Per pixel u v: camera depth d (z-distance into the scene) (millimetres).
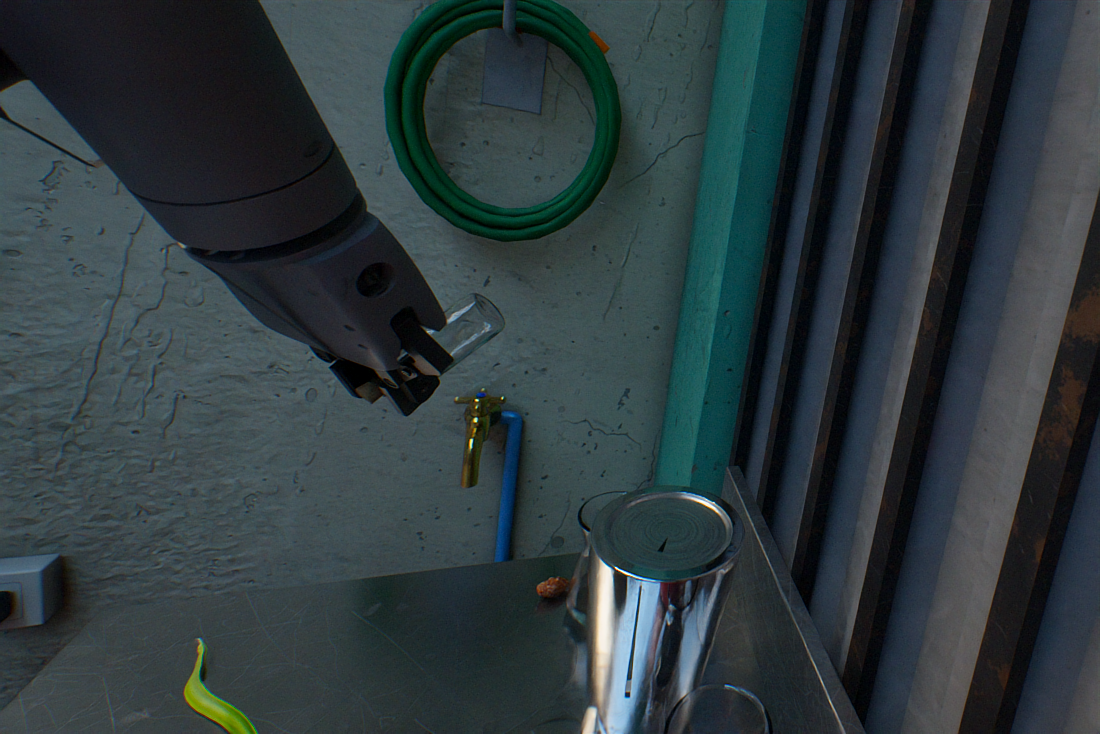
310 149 268
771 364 733
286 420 827
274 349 803
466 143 844
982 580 335
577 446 1014
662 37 924
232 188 245
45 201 680
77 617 777
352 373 388
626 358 1016
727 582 356
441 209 785
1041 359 311
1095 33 335
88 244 703
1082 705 298
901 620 425
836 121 567
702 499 408
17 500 727
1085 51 340
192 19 209
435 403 903
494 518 981
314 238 286
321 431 848
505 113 856
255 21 232
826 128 579
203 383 778
